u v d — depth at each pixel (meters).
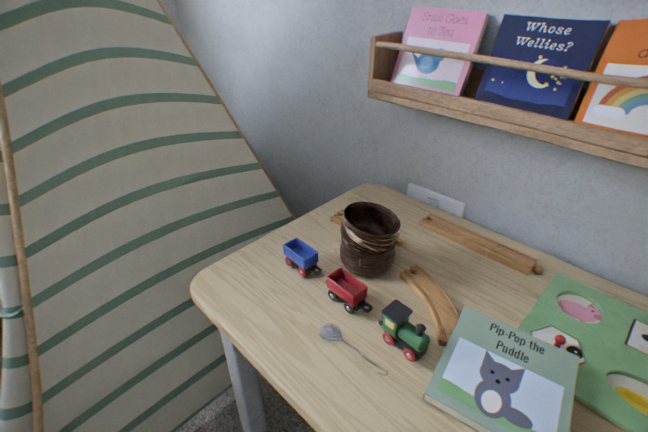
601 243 0.650
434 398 0.436
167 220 0.804
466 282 0.628
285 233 0.746
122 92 0.720
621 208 0.608
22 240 0.638
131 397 0.785
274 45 1.062
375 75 0.741
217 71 1.328
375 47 0.710
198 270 0.861
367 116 0.918
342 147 1.022
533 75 0.586
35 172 0.641
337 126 1.005
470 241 0.708
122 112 0.725
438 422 0.432
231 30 1.178
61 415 0.698
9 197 0.628
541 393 0.435
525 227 0.741
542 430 0.404
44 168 0.649
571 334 0.523
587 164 0.620
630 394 0.457
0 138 0.618
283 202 0.992
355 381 0.477
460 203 0.818
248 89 1.236
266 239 0.729
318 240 0.726
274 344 0.524
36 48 0.628
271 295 0.603
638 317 0.549
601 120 0.530
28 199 0.637
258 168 0.929
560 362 0.464
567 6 0.558
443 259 0.678
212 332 0.901
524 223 0.739
